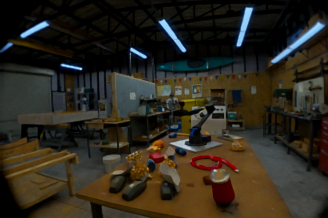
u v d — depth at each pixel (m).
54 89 8.260
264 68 6.452
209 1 3.792
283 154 3.302
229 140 1.609
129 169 0.819
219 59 6.633
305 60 3.468
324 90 2.570
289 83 4.517
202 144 1.414
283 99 4.447
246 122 6.711
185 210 0.576
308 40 2.485
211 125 3.571
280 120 5.361
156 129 5.258
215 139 1.692
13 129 6.049
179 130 6.852
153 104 6.042
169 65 7.284
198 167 0.951
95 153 3.880
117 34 4.611
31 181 1.924
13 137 5.742
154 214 0.570
